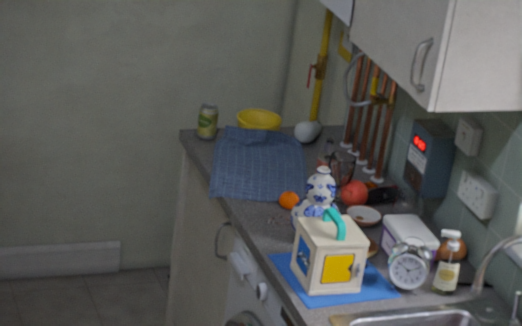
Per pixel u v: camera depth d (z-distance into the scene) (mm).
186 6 4511
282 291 3230
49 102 4497
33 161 4585
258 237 3459
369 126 3952
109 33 4454
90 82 4518
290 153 4005
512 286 3272
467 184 3410
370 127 3960
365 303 3206
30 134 4530
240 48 4670
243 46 4671
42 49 4391
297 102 4695
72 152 4626
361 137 4146
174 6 4495
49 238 4763
